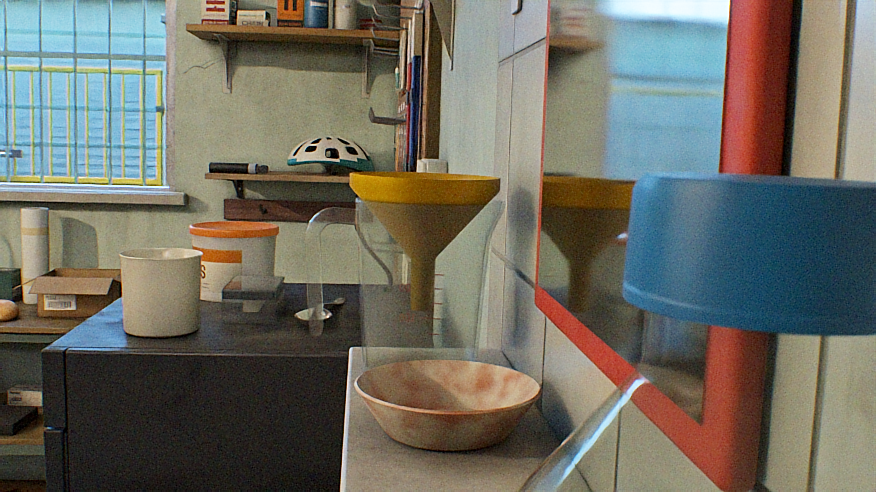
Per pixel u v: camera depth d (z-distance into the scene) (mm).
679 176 105
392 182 529
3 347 2837
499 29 706
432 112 1339
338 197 2882
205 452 821
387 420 435
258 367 816
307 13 2601
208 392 815
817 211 92
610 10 338
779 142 217
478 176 606
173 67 2812
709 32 239
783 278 92
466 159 981
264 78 2812
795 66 216
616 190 325
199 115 2807
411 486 391
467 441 430
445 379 506
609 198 334
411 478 400
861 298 93
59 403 803
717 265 96
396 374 497
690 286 98
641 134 297
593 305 354
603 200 343
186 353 809
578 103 386
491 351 647
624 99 317
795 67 216
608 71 339
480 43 882
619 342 317
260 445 826
